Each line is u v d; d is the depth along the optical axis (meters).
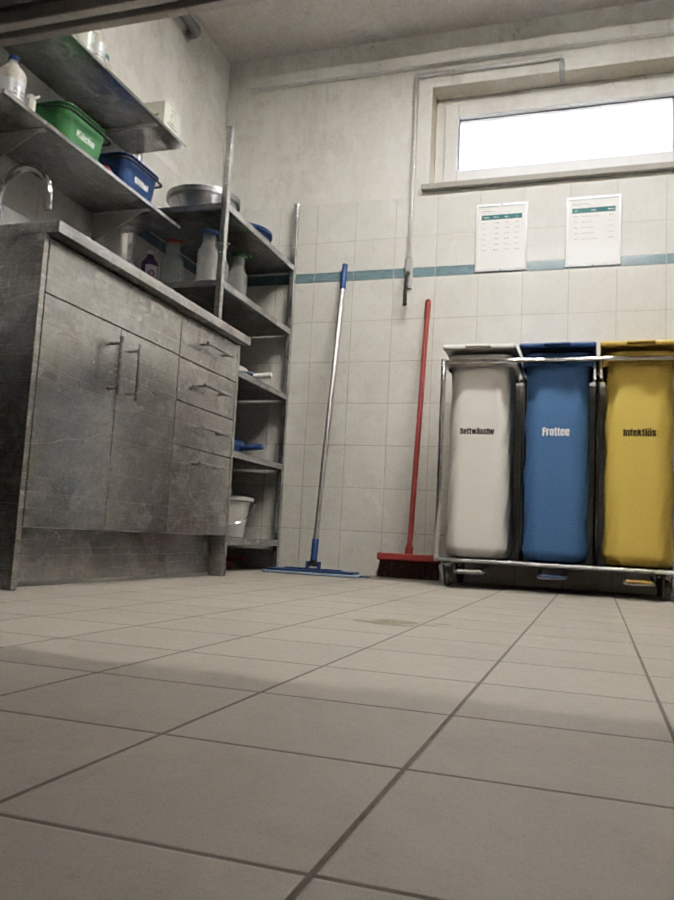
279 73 4.095
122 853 0.400
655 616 2.126
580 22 3.634
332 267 3.860
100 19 0.934
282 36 3.940
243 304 3.374
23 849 0.398
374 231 3.815
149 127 3.055
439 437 3.133
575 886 0.389
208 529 2.820
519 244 3.580
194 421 2.710
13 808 0.454
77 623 1.317
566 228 3.524
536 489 3.032
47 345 1.980
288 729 0.674
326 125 3.974
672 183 3.413
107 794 0.487
